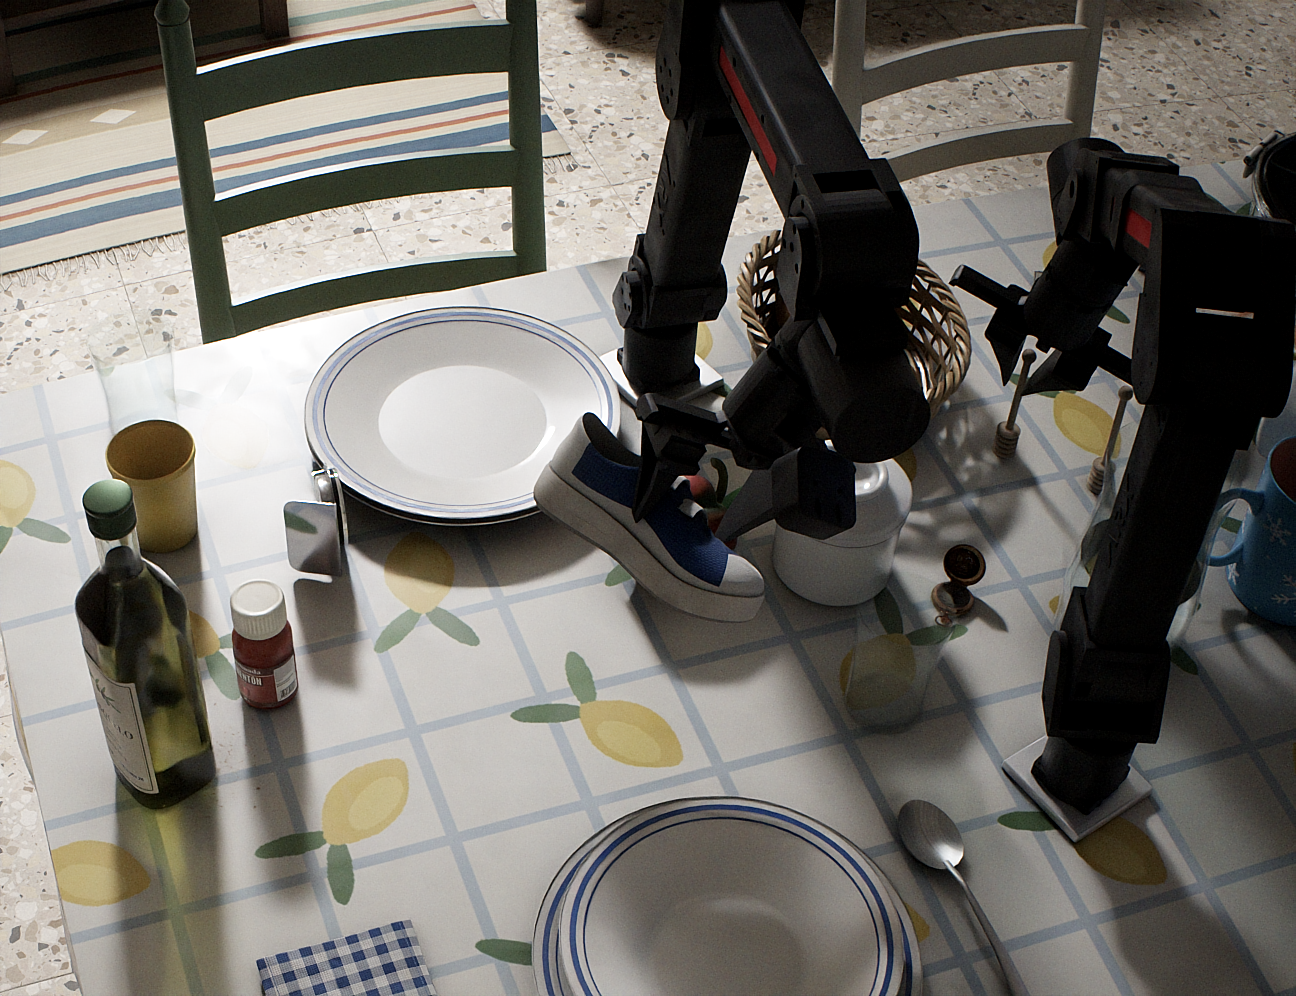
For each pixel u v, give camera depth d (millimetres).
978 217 1715
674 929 1275
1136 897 1290
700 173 1310
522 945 1293
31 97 3183
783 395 1143
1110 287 1288
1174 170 1177
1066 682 1266
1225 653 1408
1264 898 1284
